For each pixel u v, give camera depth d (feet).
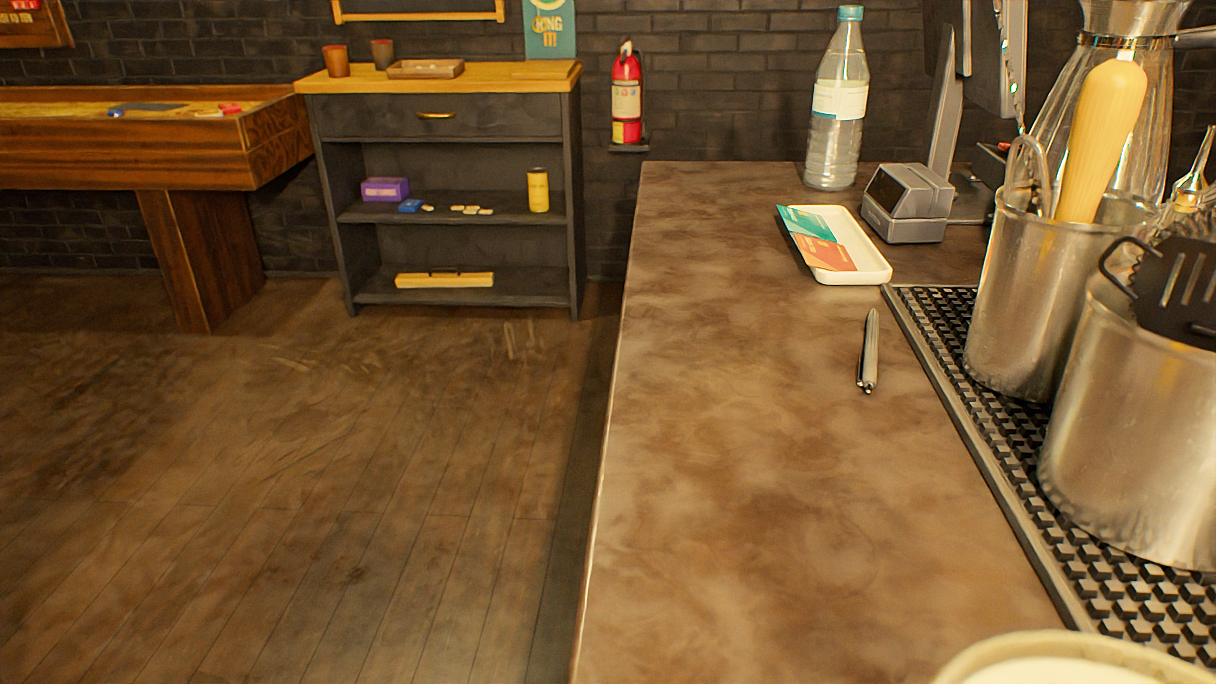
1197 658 1.128
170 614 5.803
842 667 1.140
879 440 1.636
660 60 9.519
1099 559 1.293
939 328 2.016
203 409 8.299
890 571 1.306
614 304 10.410
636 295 2.298
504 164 10.251
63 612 5.838
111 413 8.263
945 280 2.352
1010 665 0.638
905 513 1.433
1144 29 2.010
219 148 8.404
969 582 1.281
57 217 11.252
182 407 8.342
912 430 1.665
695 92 9.679
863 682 1.117
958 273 2.397
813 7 9.090
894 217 2.549
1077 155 1.451
